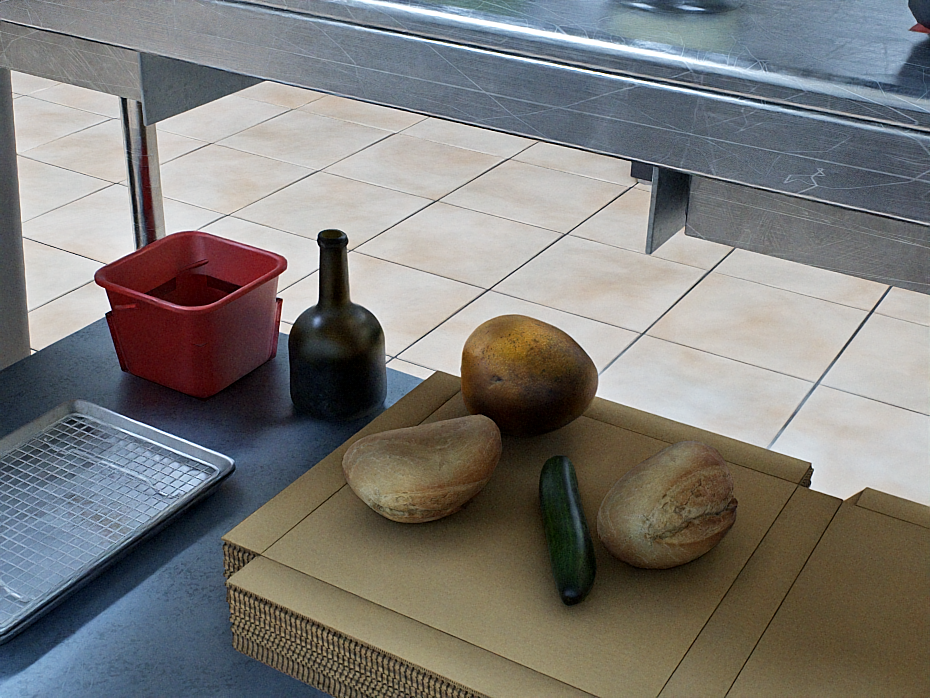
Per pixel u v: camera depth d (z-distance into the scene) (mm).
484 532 1179
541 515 1204
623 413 1366
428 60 516
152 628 1173
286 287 2366
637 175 2840
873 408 2034
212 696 1100
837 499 1238
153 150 1634
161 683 1112
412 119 3195
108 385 1546
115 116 3162
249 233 2566
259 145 3007
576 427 1340
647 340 2214
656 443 1317
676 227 755
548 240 2573
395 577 1119
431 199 2752
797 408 2035
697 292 2382
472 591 1106
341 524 1184
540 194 2784
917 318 2311
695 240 2590
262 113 3207
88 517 1281
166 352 1504
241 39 562
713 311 2316
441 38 511
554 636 1058
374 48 527
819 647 1054
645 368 2128
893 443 1946
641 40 472
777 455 1303
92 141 3003
